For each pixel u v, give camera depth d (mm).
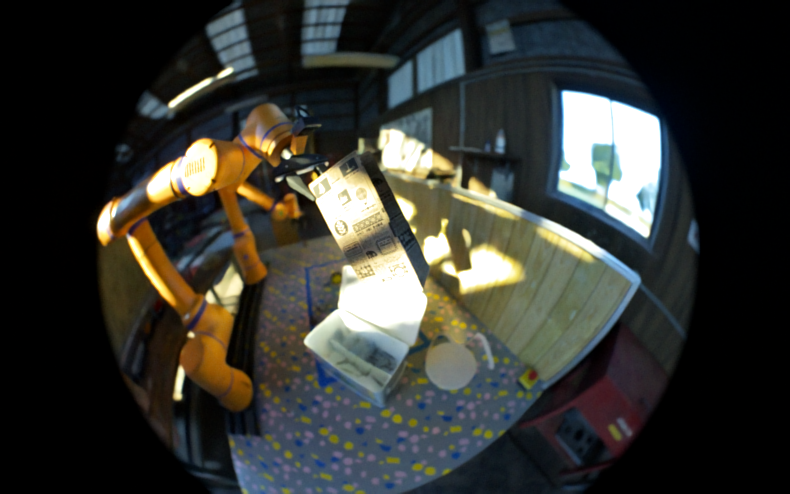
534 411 789
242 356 572
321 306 903
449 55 1254
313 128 265
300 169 313
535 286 525
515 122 942
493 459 549
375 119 3360
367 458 324
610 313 252
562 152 793
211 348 339
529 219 486
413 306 561
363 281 363
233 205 904
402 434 409
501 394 495
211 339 362
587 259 331
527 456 465
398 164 2904
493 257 692
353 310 681
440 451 342
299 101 4103
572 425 425
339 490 192
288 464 235
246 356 590
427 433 408
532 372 482
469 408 473
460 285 935
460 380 560
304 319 844
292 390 512
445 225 940
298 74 3301
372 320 642
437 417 459
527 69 567
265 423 352
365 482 238
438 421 445
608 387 230
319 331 600
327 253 1431
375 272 342
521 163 1047
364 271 349
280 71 2784
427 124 1886
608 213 605
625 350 286
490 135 1205
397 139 2687
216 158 160
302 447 316
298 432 366
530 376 470
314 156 339
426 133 1941
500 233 632
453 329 805
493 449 623
